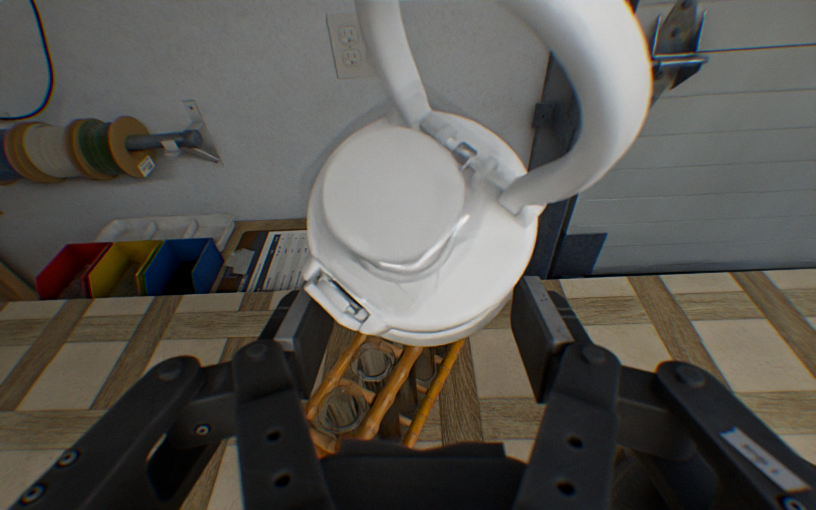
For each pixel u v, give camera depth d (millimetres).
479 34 711
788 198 867
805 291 589
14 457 493
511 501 62
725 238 955
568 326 109
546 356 100
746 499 64
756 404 476
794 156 793
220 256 882
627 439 89
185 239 852
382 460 69
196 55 744
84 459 70
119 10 692
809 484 62
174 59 750
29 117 791
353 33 706
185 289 823
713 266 1026
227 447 484
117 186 965
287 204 998
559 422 68
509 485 64
